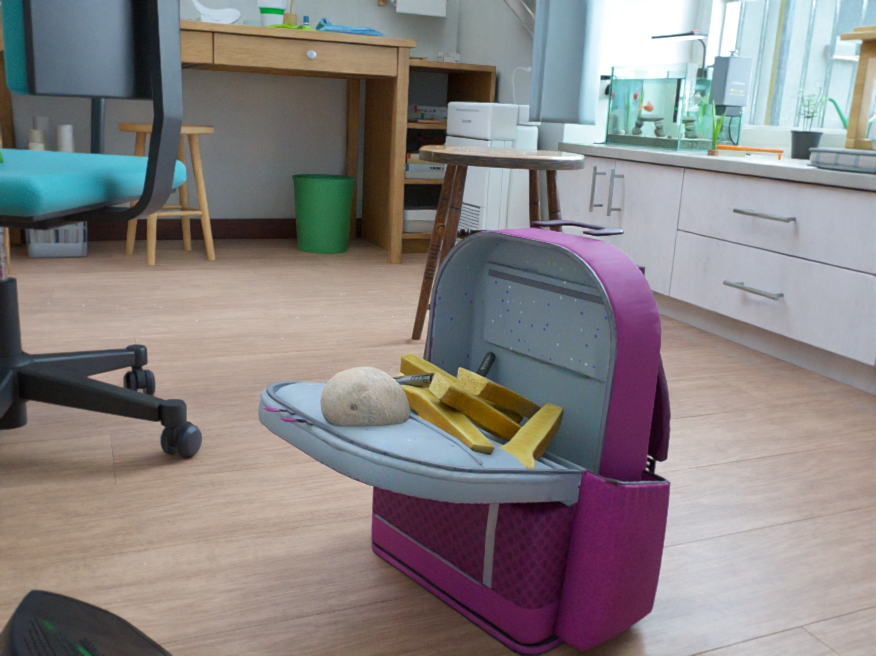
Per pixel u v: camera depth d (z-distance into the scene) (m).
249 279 2.527
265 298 2.293
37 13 0.916
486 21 3.164
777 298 1.846
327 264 2.831
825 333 1.774
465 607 0.888
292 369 1.692
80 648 0.617
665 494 0.830
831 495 1.235
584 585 0.802
